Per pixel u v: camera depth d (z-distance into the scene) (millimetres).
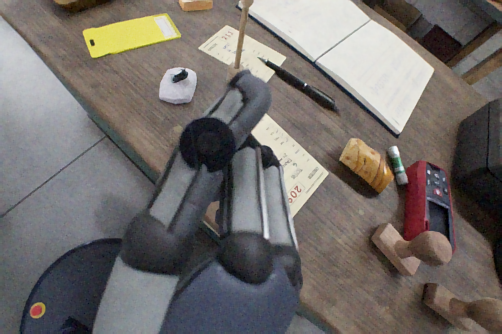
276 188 91
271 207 85
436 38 1329
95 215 973
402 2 1470
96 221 964
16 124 1047
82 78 225
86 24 257
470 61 1563
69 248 896
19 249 848
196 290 52
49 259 862
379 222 232
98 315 53
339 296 193
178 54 266
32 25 240
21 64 1186
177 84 230
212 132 59
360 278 203
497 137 243
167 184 60
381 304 197
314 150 250
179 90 230
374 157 221
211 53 275
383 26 413
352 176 248
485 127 271
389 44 362
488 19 1333
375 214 235
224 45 286
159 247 54
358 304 193
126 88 232
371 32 370
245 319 51
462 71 1645
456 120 343
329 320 183
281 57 299
